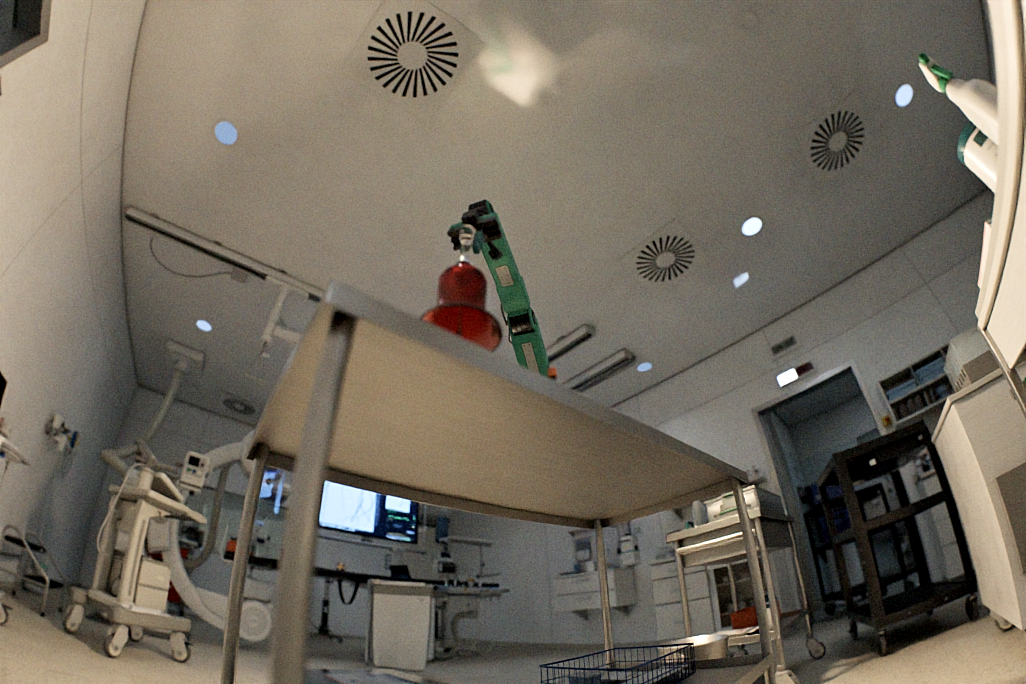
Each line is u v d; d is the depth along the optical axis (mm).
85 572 3028
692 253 2999
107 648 1171
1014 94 144
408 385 623
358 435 782
